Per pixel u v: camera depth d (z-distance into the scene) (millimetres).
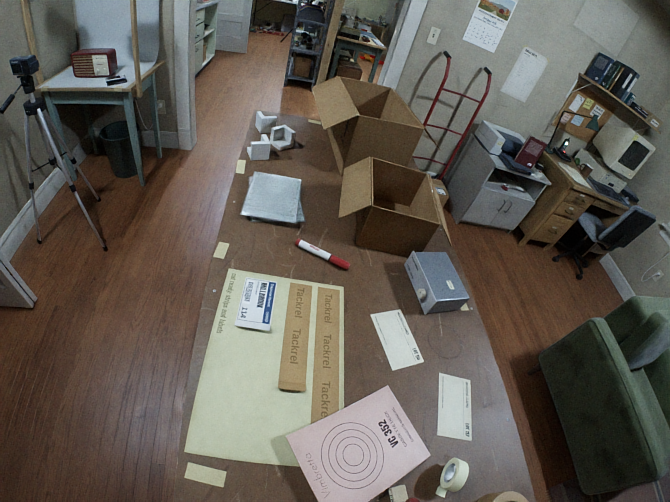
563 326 2004
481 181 2171
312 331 581
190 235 1735
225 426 432
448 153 2509
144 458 965
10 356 997
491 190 2184
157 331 1320
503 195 2226
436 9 1624
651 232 2239
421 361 594
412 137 872
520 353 1746
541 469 1264
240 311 570
